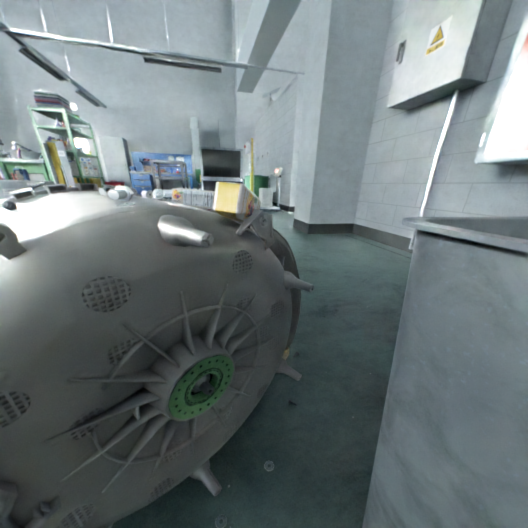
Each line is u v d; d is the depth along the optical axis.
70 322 0.195
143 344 0.258
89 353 0.215
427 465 0.212
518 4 1.238
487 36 1.298
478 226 0.221
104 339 0.220
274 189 5.382
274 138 5.499
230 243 0.302
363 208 2.578
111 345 0.227
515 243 0.119
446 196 1.682
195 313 0.296
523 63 1.066
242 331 0.383
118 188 0.288
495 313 0.143
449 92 1.560
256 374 0.435
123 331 0.231
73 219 0.223
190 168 7.731
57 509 0.223
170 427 0.326
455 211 1.629
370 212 2.473
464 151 1.545
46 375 0.195
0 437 0.185
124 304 0.224
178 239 0.239
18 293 0.180
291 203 4.832
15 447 0.195
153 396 0.283
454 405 0.178
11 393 0.182
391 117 2.110
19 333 0.178
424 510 0.223
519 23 1.240
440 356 0.184
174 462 0.343
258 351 0.414
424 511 0.223
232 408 0.413
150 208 0.258
